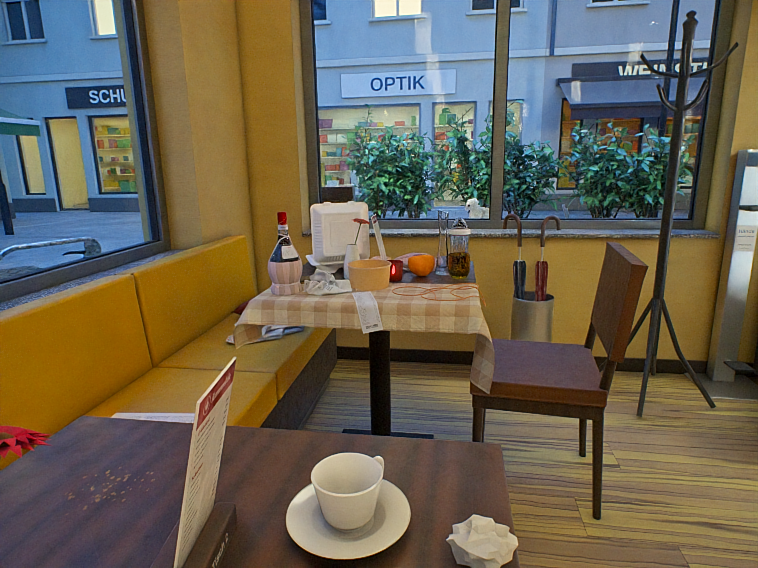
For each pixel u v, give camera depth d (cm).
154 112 223.5
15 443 38.9
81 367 145.8
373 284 163.8
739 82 239.3
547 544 154.7
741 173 240.1
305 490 62.2
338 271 195.1
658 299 236.2
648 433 215.7
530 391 159.4
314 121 289.6
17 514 61.4
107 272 189.1
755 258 255.2
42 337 133.5
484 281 279.7
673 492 177.5
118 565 53.2
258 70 272.1
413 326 147.5
